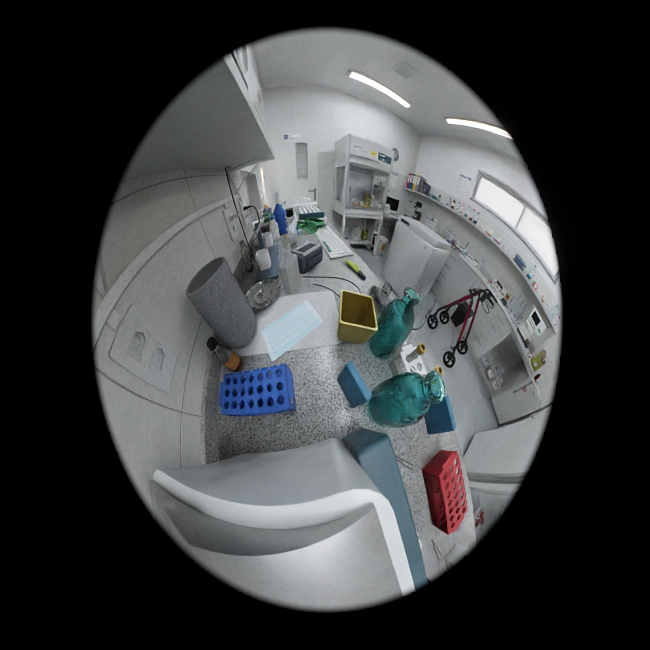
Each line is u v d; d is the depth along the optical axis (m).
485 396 0.719
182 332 0.145
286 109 0.630
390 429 0.196
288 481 0.061
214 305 0.164
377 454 0.094
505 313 0.477
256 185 0.736
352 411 0.222
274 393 0.187
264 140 0.171
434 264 1.161
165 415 0.061
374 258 2.392
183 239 0.139
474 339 1.025
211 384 0.197
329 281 0.443
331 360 0.284
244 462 0.101
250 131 0.107
